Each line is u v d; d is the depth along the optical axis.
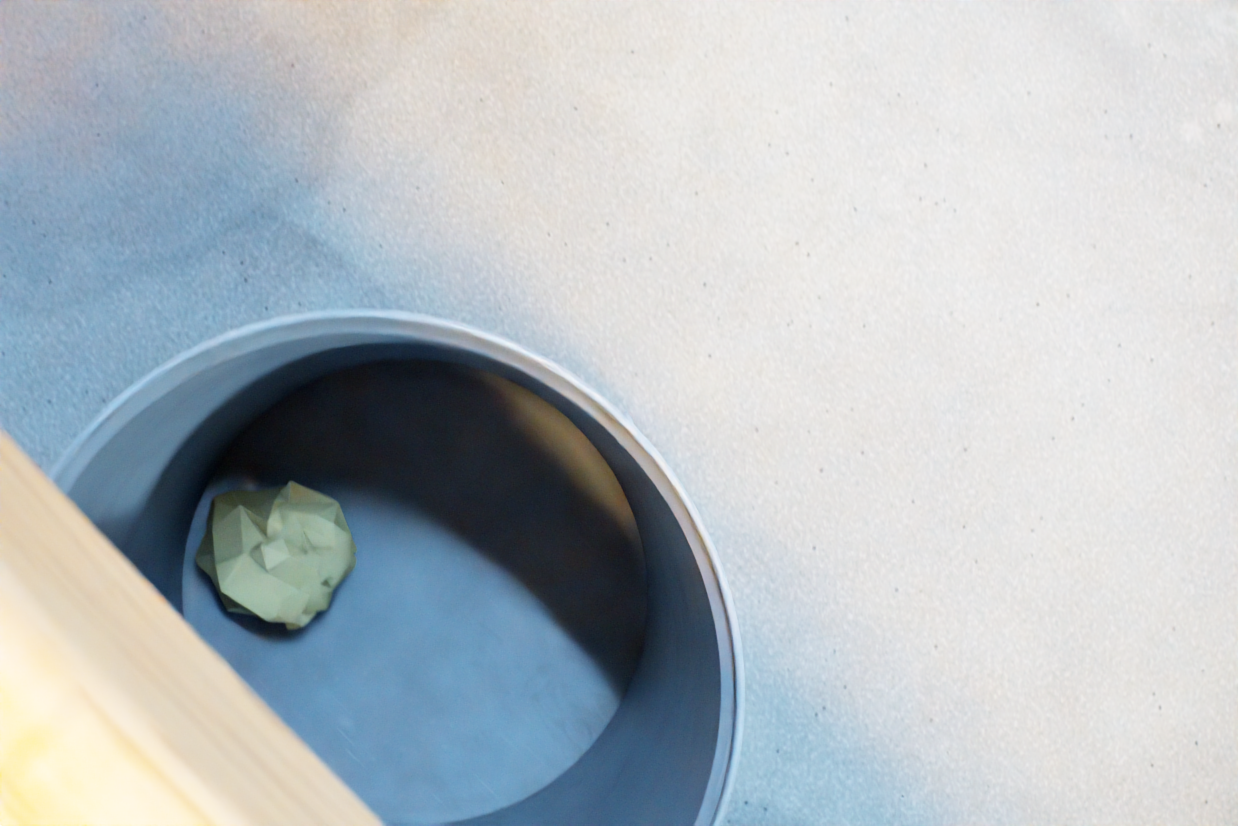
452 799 1.016
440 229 1.008
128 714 0.134
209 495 1.009
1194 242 1.012
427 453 1.009
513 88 1.006
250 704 0.155
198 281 1.008
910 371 1.013
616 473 0.988
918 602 1.018
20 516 0.145
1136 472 1.016
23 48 1.003
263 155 1.006
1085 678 1.020
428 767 1.015
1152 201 1.011
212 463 0.992
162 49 1.003
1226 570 1.018
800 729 1.020
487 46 1.005
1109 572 1.018
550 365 0.761
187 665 0.150
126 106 1.004
